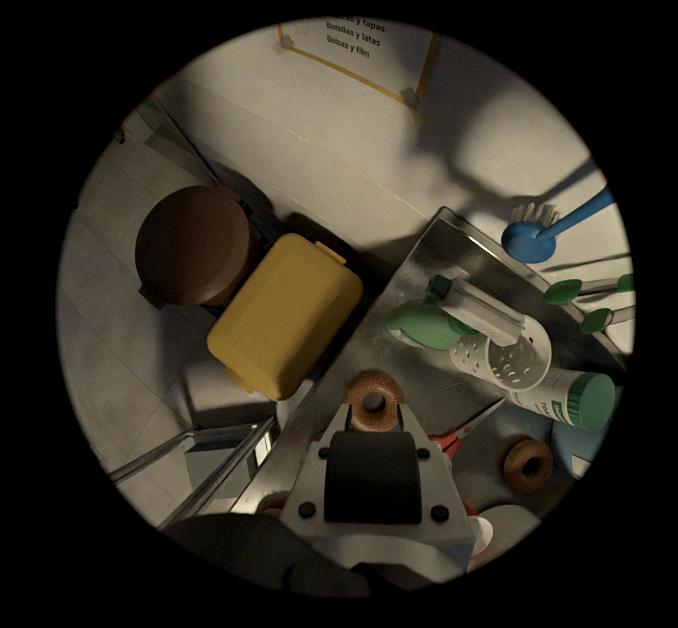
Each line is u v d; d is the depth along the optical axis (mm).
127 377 1310
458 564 63
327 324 719
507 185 278
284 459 432
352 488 77
